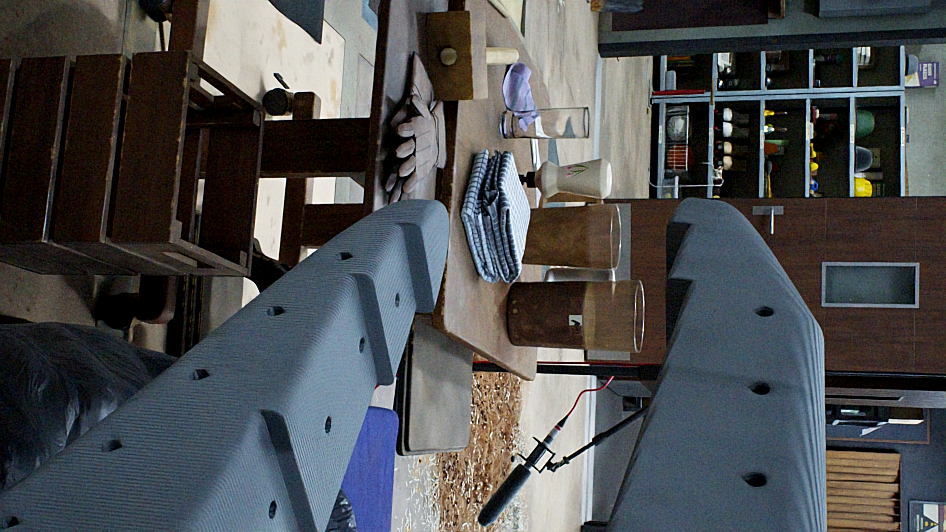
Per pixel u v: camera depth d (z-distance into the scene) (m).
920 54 9.530
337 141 1.933
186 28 2.053
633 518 0.081
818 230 6.252
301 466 0.099
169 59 1.560
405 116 1.604
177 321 2.178
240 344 0.103
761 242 0.109
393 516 3.475
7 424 0.696
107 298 1.985
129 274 1.781
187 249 1.556
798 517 0.080
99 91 1.581
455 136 1.816
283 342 0.102
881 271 6.349
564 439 6.083
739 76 9.905
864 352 6.212
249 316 0.106
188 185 1.780
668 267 0.116
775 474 0.083
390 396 3.439
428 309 0.124
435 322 1.766
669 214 6.465
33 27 1.810
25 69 1.621
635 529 0.080
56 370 0.754
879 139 9.516
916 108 9.474
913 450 9.462
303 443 0.099
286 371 0.099
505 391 4.743
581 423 6.571
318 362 0.102
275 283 0.110
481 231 1.856
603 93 7.206
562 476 6.040
